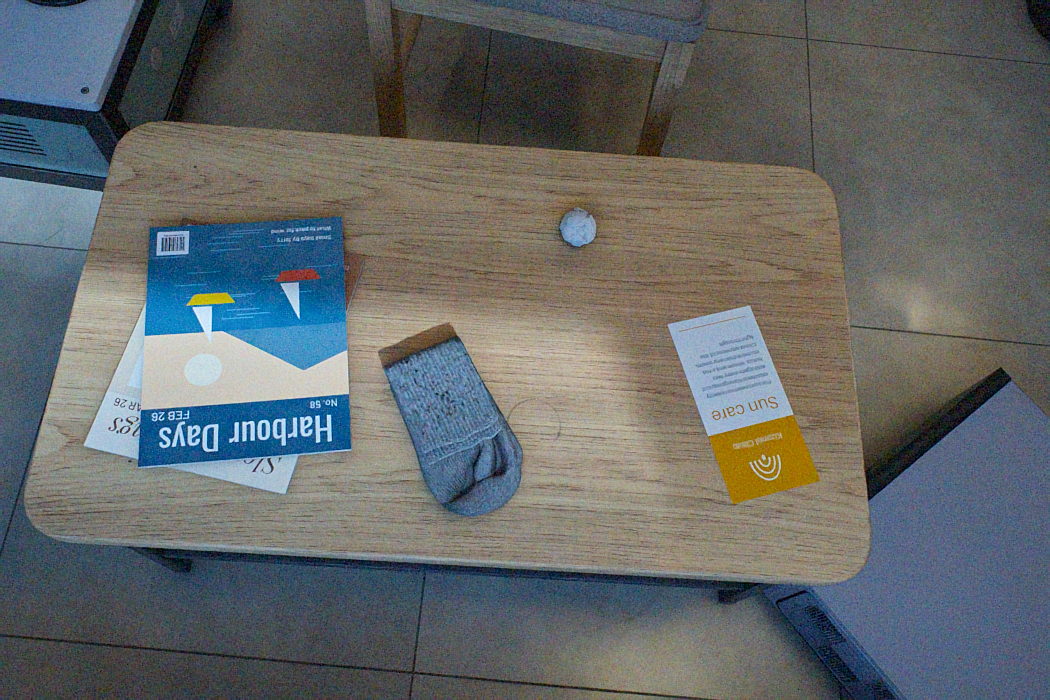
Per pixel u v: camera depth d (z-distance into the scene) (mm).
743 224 1056
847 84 1675
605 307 1004
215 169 1046
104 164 1357
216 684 1221
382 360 966
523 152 1078
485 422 910
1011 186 1607
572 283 1014
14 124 1288
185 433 911
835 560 909
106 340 958
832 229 1060
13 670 1214
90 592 1258
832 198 1076
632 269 1025
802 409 970
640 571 896
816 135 1627
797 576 901
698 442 949
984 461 1226
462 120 1598
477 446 915
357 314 985
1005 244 1559
